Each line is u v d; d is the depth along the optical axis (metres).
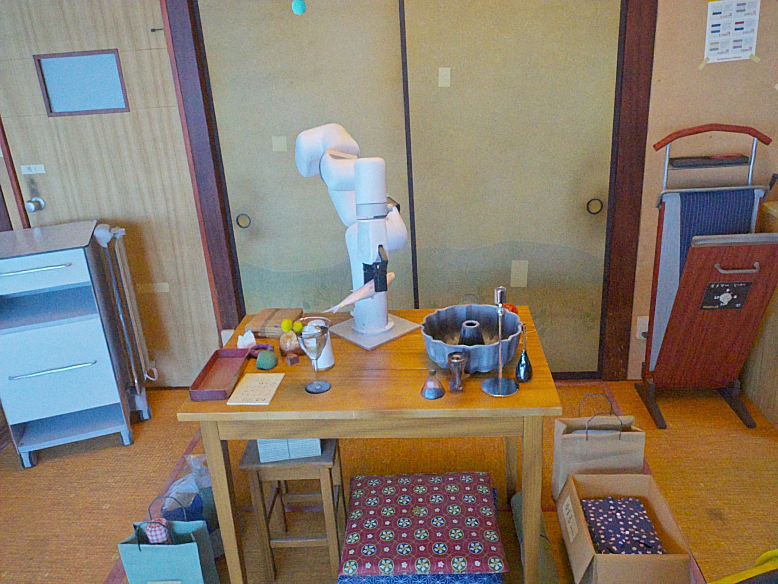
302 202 2.778
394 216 1.792
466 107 2.544
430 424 1.510
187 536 1.852
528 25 2.417
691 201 2.384
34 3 2.526
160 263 2.894
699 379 2.616
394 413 1.468
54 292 2.711
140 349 2.652
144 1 2.490
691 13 2.348
